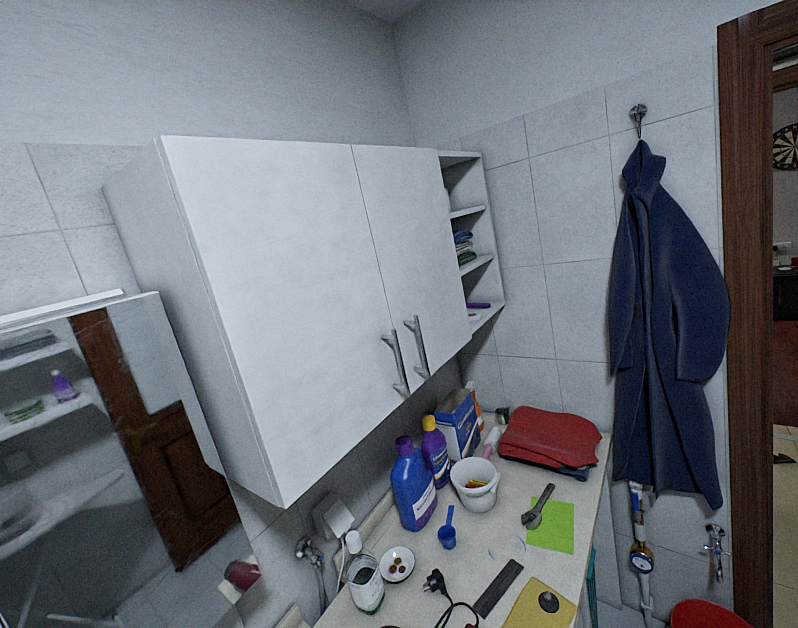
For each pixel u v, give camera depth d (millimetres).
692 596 1385
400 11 1353
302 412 633
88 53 664
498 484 1253
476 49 1269
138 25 730
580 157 1177
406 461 1132
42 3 618
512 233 1386
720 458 1192
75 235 638
